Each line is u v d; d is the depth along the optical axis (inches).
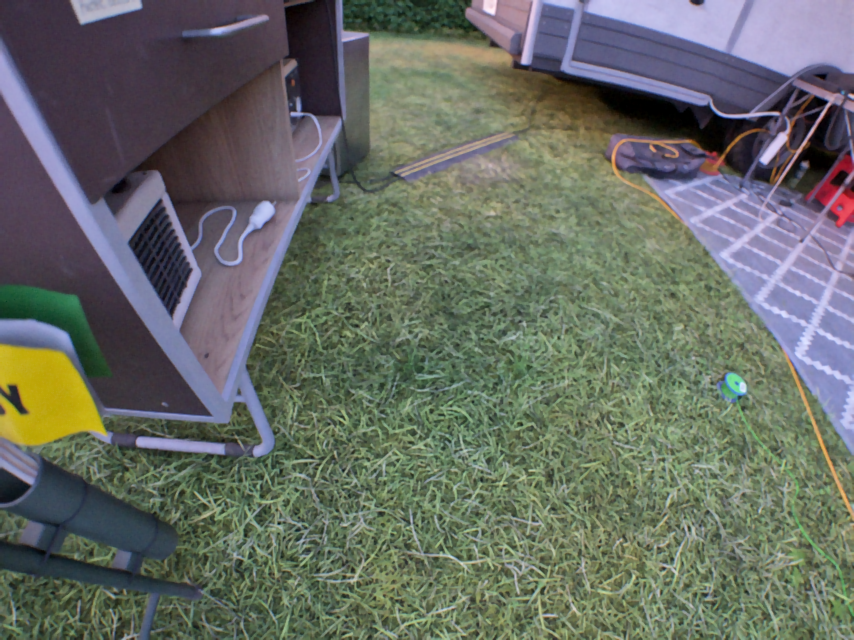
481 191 55.84
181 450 24.60
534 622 20.25
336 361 32.67
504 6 74.89
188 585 18.01
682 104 76.82
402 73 107.42
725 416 32.15
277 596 19.70
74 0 6.03
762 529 24.25
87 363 8.75
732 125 75.24
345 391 30.79
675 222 59.16
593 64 64.08
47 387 6.80
